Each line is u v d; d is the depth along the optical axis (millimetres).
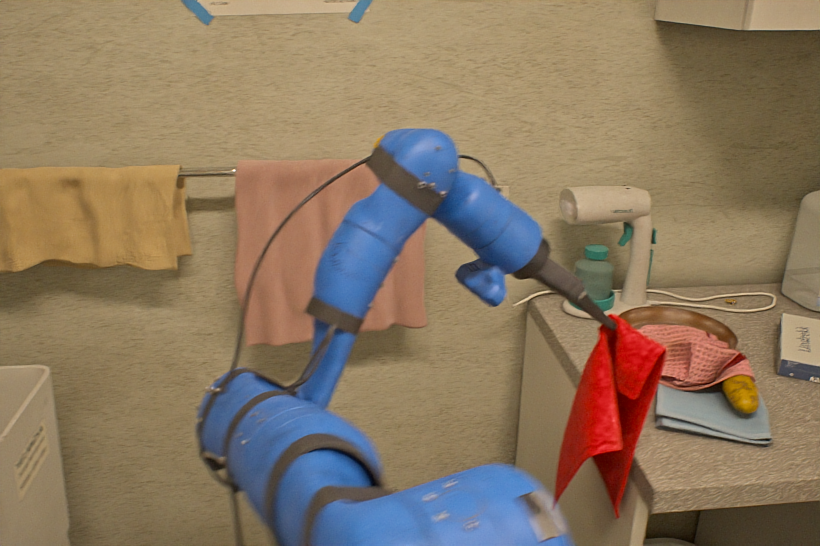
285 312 1329
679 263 1472
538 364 1392
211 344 1425
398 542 290
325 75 1244
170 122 1246
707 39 1295
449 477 336
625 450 951
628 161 1371
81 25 1169
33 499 1181
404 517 302
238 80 1231
